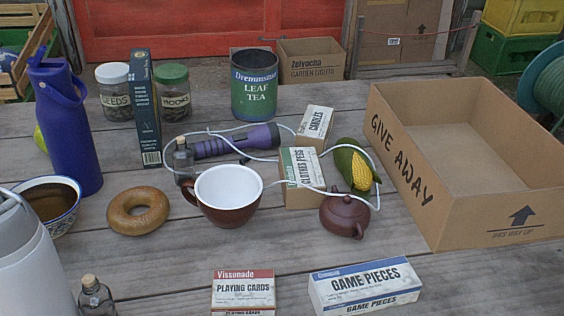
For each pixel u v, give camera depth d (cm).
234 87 98.8
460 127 103.1
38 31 224.4
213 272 65.8
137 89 77.4
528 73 210.2
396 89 96.0
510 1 281.3
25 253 44.4
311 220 78.0
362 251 72.9
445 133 100.8
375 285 62.8
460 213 68.2
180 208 79.2
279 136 91.7
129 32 290.3
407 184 80.0
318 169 81.4
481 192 85.2
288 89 115.1
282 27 310.2
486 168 91.2
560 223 74.0
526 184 87.5
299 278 68.2
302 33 314.7
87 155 76.6
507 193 67.5
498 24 293.6
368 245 74.0
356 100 112.0
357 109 108.9
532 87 215.9
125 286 65.9
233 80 98.1
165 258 70.2
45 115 70.0
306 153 85.1
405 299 64.4
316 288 62.1
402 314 63.9
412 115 100.9
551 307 65.9
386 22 286.4
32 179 74.2
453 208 67.2
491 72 303.8
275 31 309.6
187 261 69.9
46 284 47.7
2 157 88.6
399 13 285.3
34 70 66.9
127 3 279.5
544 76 207.3
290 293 66.0
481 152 95.5
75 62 279.1
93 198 80.4
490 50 303.5
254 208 72.9
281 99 110.9
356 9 280.5
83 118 73.6
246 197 79.5
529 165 86.3
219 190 79.9
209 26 299.0
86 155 76.4
